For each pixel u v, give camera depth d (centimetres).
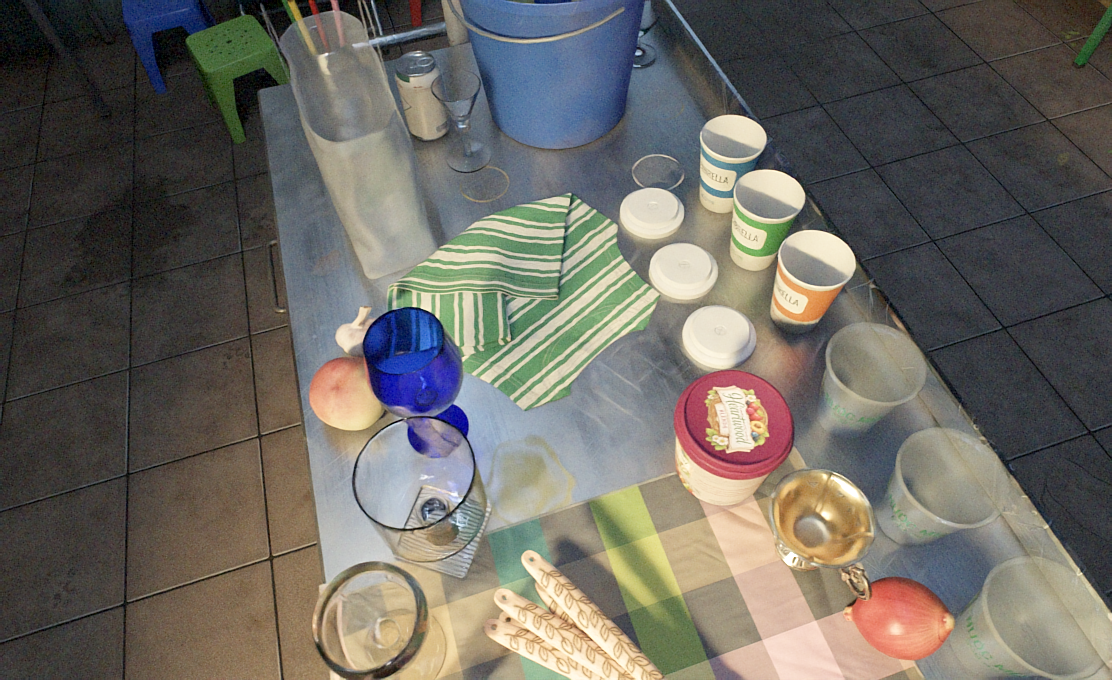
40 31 261.5
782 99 232.6
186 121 238.8
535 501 77.9
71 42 266.6
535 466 80.1
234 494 164.7
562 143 107.2
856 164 214.9
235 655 145.5
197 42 221.1
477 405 84.8
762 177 89.4
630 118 111.8
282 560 155.8
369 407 79.4
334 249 99.3
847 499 68.9
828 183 211.1
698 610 70.9
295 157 110.0
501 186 104.7
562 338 89.3
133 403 179.2
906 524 68.9
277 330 189.8
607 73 98.4
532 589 72.7
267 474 167.1
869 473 78.2
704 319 88.1
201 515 162.2
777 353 87.1
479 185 105.0
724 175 93.1
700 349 86.3
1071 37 244.4
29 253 208.9
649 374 86.2
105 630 149.3
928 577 71.9
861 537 66.4
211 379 182.2
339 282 96.0
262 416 175.7
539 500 77.9
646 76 117.3
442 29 132.6
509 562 74.3
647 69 118.3
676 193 102.5
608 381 85.9
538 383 85.8
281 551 156.9
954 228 199.6
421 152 109.4
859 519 67.6
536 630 64.4
